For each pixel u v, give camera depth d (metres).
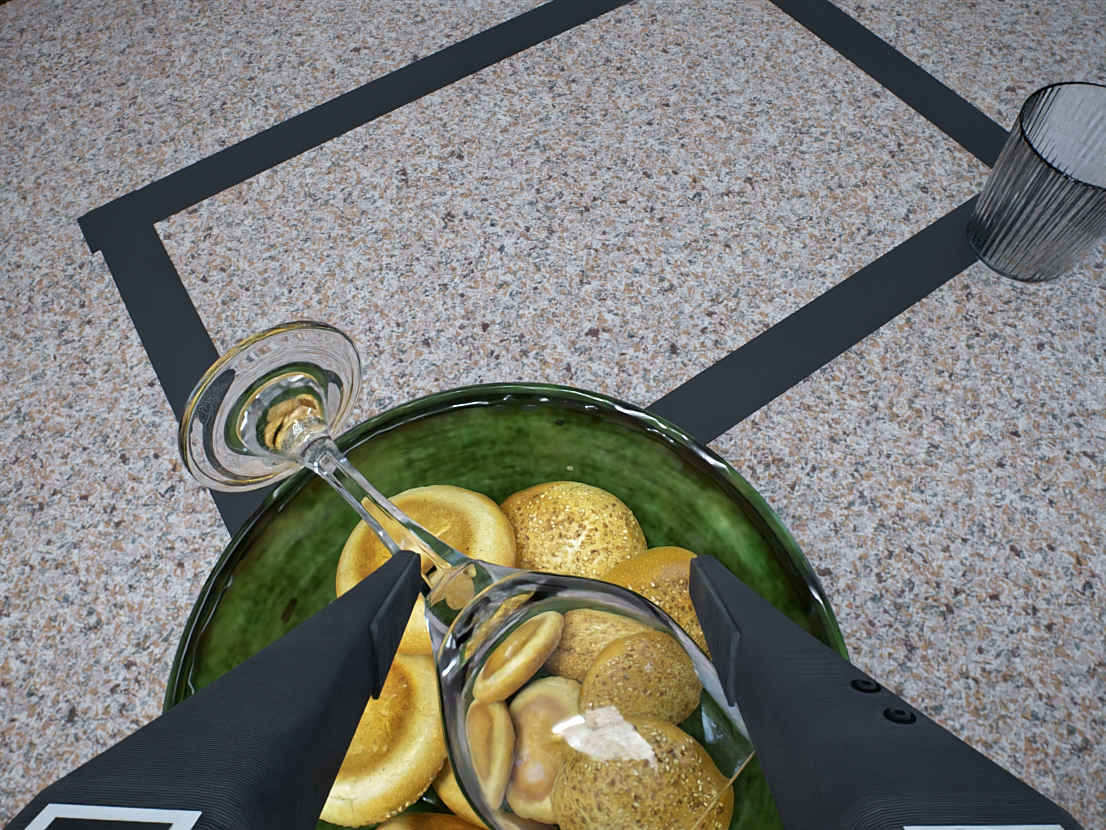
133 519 0.407
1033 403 0.420
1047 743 0.341
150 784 0.073
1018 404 0.420
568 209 0.495
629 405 0.324
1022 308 0.448
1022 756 0.339
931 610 0.371
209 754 0.078
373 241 0.488
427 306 0.464
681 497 0.326
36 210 0.513
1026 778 0.335
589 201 0.497
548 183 0.505
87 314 0.471
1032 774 0.336
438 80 0.555
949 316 0.448
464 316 0.459
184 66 0.574
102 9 0.612
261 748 0.080
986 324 0.444
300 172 0.518
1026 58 0.547
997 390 0.424
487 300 0.464
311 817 0.089
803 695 0.094
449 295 0.467
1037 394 0.422
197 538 0.401
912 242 0.473
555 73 0.554
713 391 0.430
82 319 0.469
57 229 0.504
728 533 0.315
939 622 0.368
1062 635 0.363
